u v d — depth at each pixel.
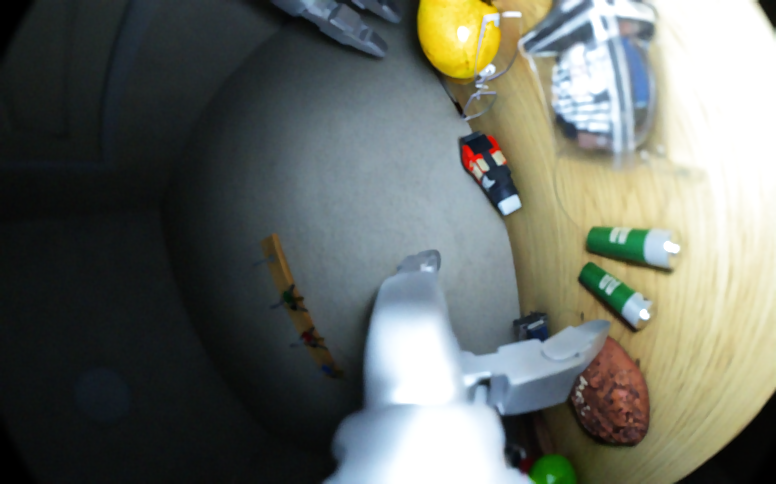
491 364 0.059
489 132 0.175
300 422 0.509
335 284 0.320
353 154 0.276
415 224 0.273
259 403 0.589
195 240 0.456
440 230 0.266
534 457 0.152
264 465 0.482
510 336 0.265
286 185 0.313
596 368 0.055
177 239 0.525
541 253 0.150
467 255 0.263
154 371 0.337
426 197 0.263
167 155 0.393
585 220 0.077
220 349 0.566
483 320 0.272
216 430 0.461
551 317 0.144
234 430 0.557
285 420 0.552
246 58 0.294
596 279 0.064
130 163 0.257
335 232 0.303
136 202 0.415
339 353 0.351
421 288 0.087
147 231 0.511
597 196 0.061
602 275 0.061
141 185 0.378
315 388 0.407
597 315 0.072
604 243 0.054
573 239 0.094
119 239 0.336
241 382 0.584
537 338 0.152
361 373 0.349
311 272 0.328
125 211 0.376
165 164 0.419
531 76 0.069
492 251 0.253
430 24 0.064
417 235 0.275
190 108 0.315
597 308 0.073
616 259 0.055
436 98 0.232
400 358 0.055
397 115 0.250
